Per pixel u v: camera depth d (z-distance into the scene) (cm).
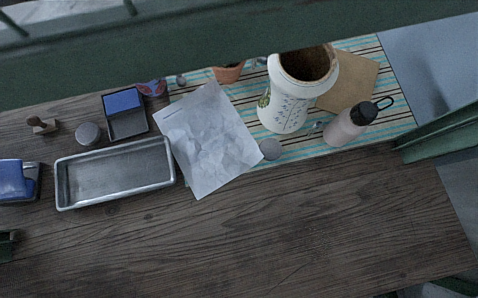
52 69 9.2
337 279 58.1
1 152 66.7
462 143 48.4
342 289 57.6
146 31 8.6
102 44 8.6
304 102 49.0
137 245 60.4
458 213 84.2
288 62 53.6
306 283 58.0
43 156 66.3
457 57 72.9
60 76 9.6
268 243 60.3
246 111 69.0
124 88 71.3
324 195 63.1
